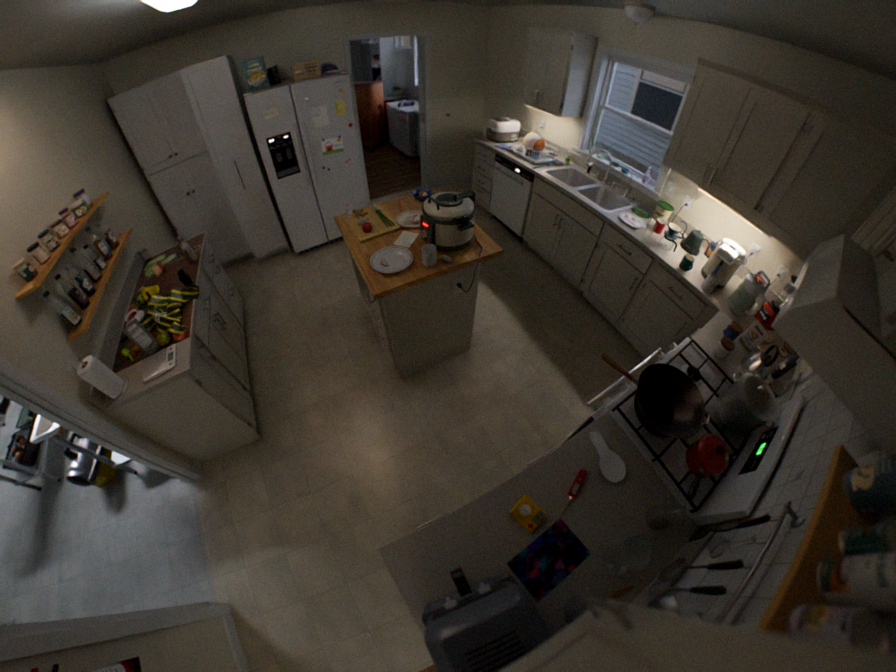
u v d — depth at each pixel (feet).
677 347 4.397
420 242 5.850
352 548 4.934
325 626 3.923
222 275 7.238
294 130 6.948
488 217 11.979
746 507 2.057
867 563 0.554
